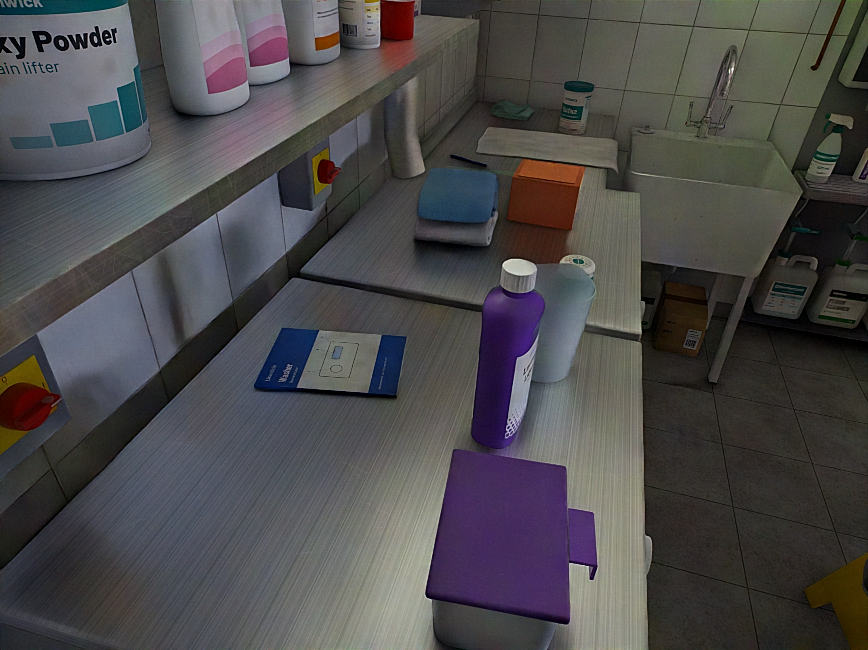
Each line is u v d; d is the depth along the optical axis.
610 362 0.961
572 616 0.609
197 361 0.986
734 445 2.230
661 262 2.271
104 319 0.770
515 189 1.347
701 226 2.149
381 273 1.164
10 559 0.707
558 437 0.816
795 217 2.596
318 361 0.919
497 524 0.580
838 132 2.279
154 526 0.674
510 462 0.646
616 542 0.683
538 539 0.568
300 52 0.813
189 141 0.544
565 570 0.543
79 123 0.444
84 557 0.640
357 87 0.739
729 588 1.751
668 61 2.424
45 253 0.364
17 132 0.428
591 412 0.861
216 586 0.618
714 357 2.679
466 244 1.266
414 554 0.657
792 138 2.457
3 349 0.320
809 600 1.727
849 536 1.925
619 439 0.818
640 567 0.658
